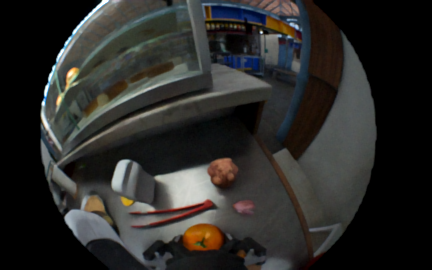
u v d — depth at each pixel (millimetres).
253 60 3515
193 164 282
